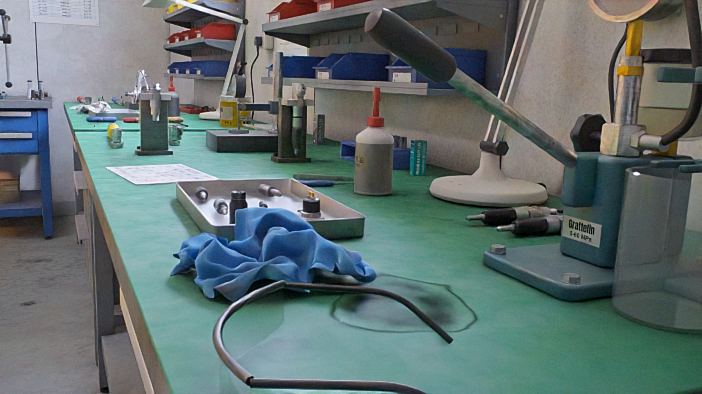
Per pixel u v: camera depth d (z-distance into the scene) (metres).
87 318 2.632
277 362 0.419
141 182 1.069
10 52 4.161
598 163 0.608
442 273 0.627
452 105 1.373
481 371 0.416
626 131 0.614
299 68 1.888
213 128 2.218
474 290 0.579
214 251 0.554
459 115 1.351
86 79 4.377
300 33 2.012
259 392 0.378
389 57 1.572
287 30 1.903
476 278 0.615
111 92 4.458
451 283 0.597
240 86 1.576
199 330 0.466
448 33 1.331
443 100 1.404
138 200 0.930
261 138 1.567
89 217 2.146
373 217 0.872
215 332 0.367
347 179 1.177
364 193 1.034
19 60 4.191
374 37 0.500
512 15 1.163
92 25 4.330
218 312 0.503
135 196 0.959
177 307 0.511
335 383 0.314
